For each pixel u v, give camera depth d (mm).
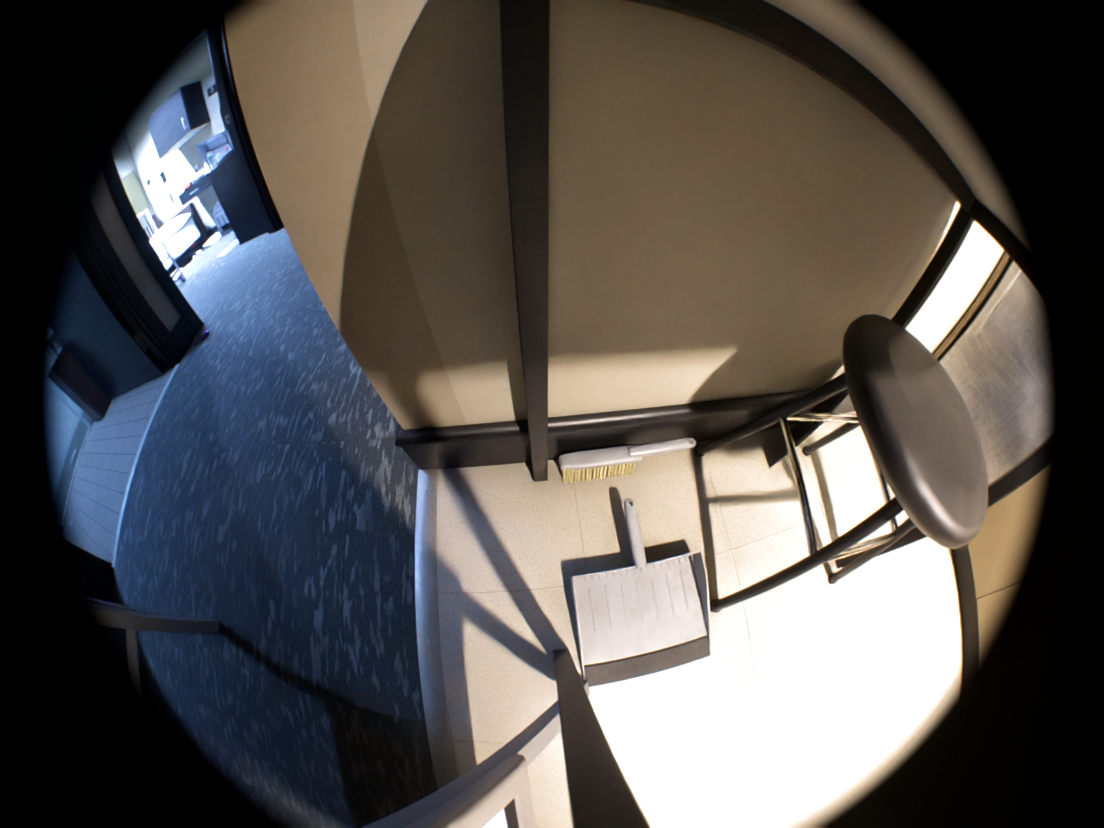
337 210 216
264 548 505
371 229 241
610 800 58
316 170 178
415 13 93
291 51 80
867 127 135
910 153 131
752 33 80
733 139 193
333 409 730
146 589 313
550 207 255
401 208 232
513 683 412
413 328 352
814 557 301
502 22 88
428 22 102
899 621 348
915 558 433
